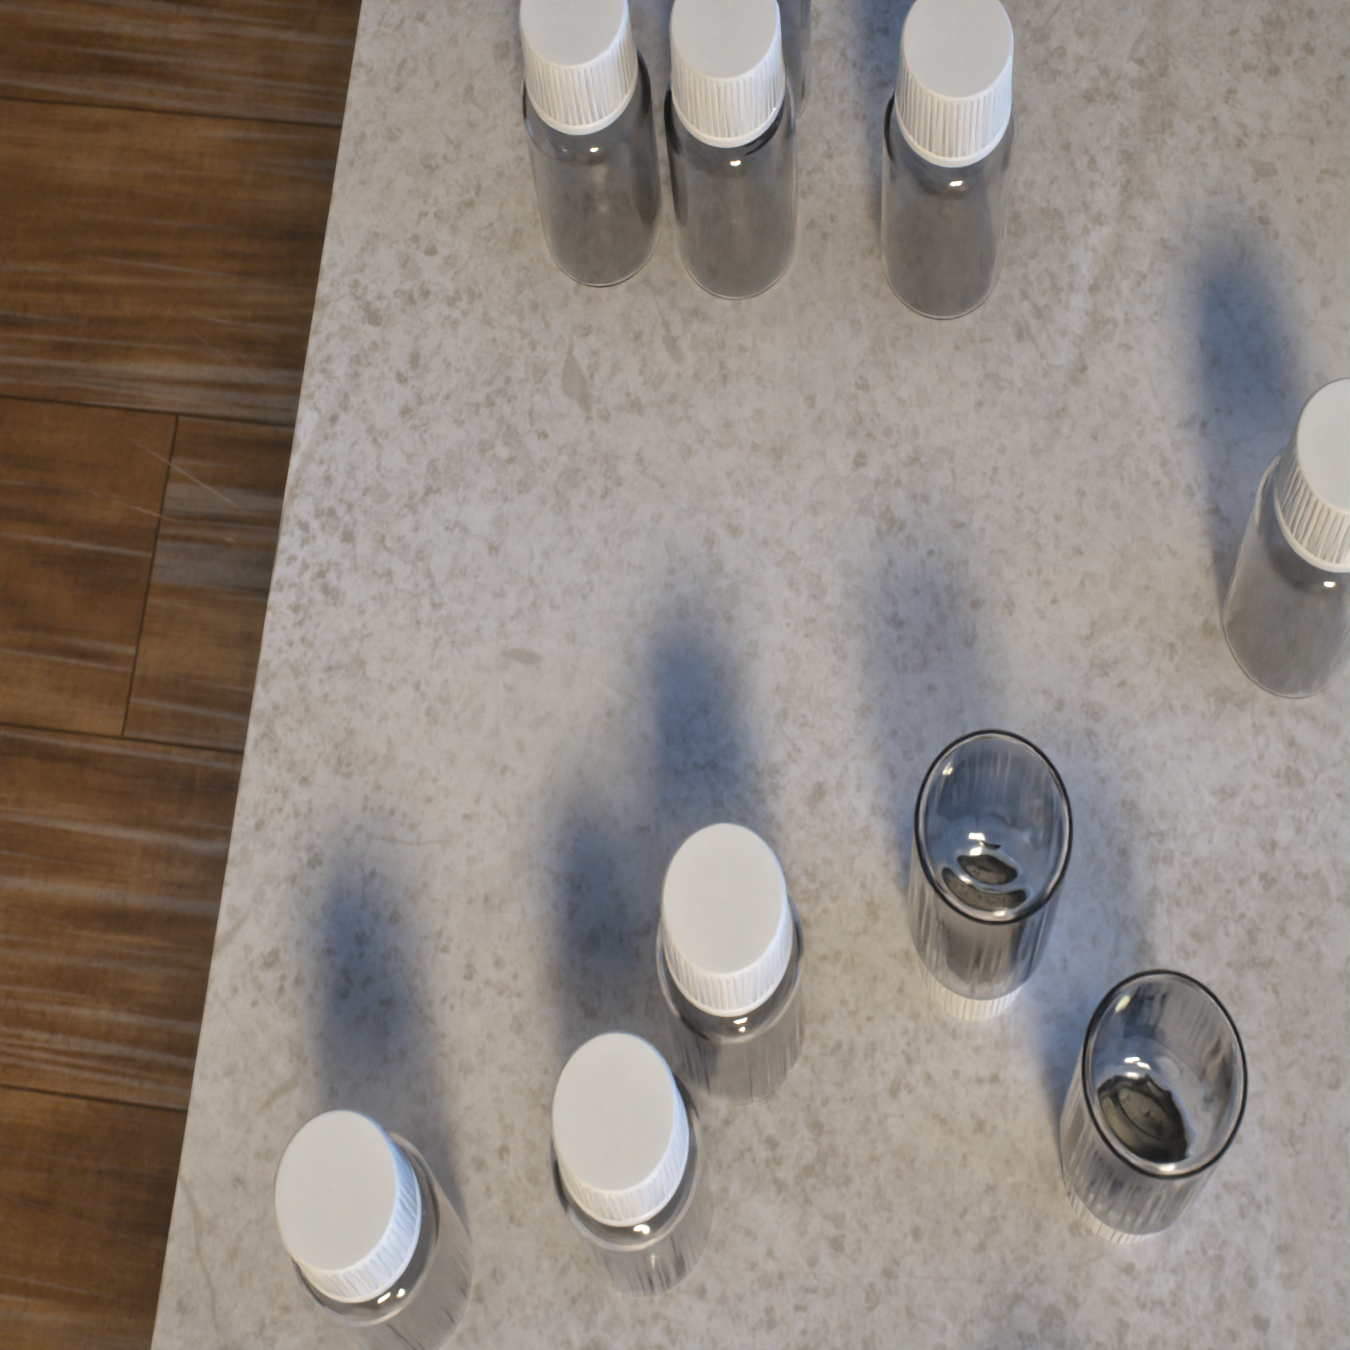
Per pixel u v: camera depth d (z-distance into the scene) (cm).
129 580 147.0
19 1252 134.3
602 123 57.9
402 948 58.3
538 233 64.4
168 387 151.0
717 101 56.3
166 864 140.9
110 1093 136.8
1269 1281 54.1
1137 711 58.7
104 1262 133.7
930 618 59.9
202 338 151.9
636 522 61.4
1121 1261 54.5
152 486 148.9
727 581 60.7
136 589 146.7
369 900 58.8
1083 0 65.2
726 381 62.5
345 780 59.8
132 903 140.3
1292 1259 54.2
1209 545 59.9
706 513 61.3
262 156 155.8
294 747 60.2
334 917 58.7
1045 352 61.9
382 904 58.7
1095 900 57.3
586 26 56.4
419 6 67.0
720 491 61.5
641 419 62.3
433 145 65.5
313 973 58.3
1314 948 56.4
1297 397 60.9
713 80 55.7
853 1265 55.0
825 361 62.4
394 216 64.9
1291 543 53.1
